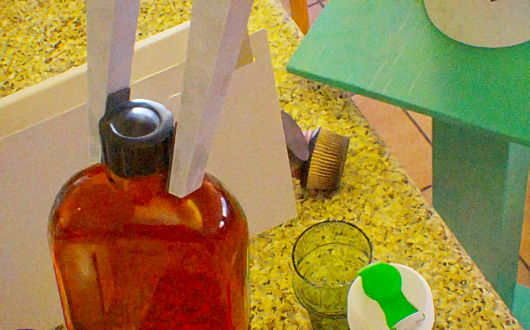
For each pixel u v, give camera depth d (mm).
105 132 438
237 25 417
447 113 1068
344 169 1083
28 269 934
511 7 1083
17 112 931
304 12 2259
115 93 453
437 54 1119
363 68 1121
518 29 1102
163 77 841
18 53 1252
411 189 1059
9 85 1221
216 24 409
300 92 1155
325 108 1136
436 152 1324
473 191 1347
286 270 1017
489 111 1063
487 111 1063
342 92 1152
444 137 1294
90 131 461
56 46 1251
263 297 1002
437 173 1356
